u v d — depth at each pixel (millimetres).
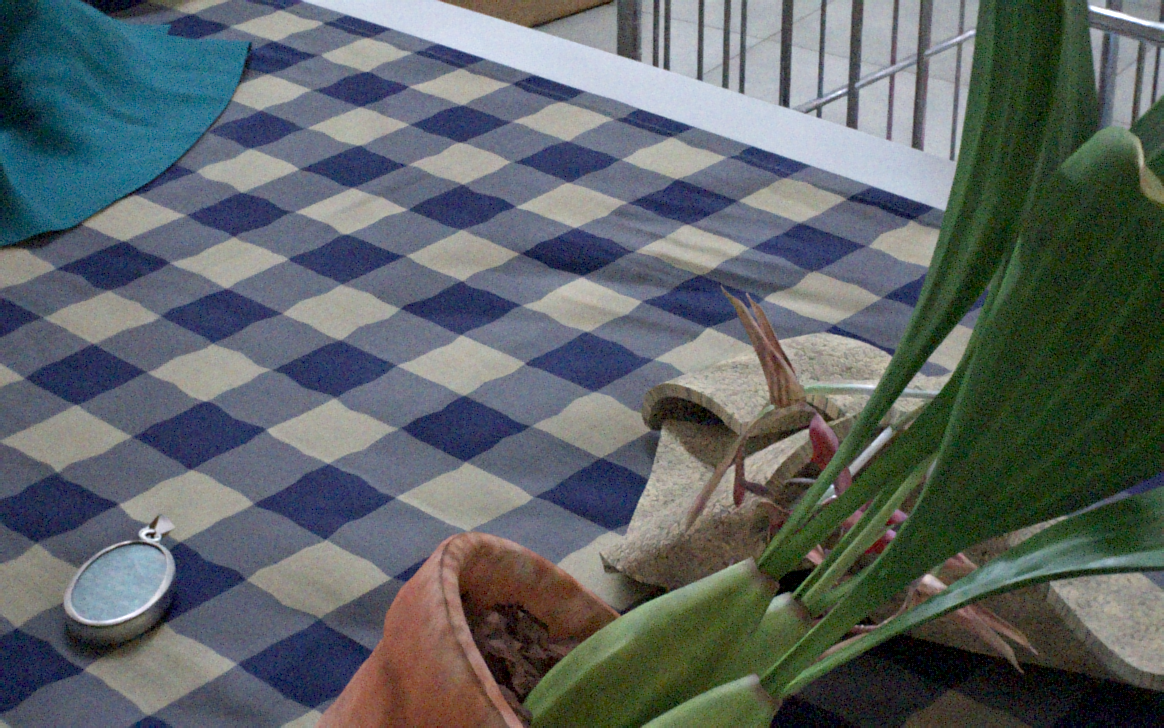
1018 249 317
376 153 839
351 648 566
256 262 758
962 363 378
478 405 674
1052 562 360
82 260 762
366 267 755
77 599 574
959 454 337
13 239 771
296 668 559
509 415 668
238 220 788
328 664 560
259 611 580
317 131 858
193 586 590
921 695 548
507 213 792
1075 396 316
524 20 3159
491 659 391
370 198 802
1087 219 294
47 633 571
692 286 741
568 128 858
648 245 768
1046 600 511
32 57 856
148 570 586
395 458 647
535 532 613
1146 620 567
